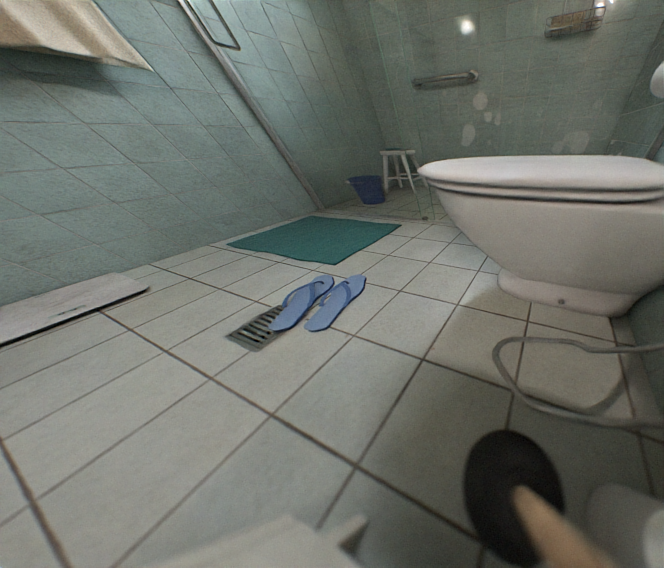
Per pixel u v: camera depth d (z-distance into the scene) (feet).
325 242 3.167
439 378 1.346
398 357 1.484
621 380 1.298
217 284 2.339
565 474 0.949
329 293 1.989
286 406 1.232
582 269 1.322
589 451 1.015
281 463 1.013
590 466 0.969
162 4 2.407
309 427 1.137
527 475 0.741
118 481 0.977
